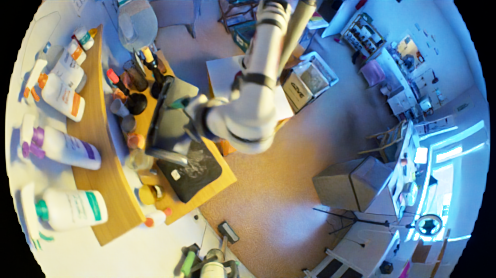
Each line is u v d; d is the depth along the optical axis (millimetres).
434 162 929
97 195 202
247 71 186
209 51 1849
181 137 352
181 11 1381
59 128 189
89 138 241
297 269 1295
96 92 271
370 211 1262
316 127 1795
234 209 1406
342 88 2085
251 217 1408
